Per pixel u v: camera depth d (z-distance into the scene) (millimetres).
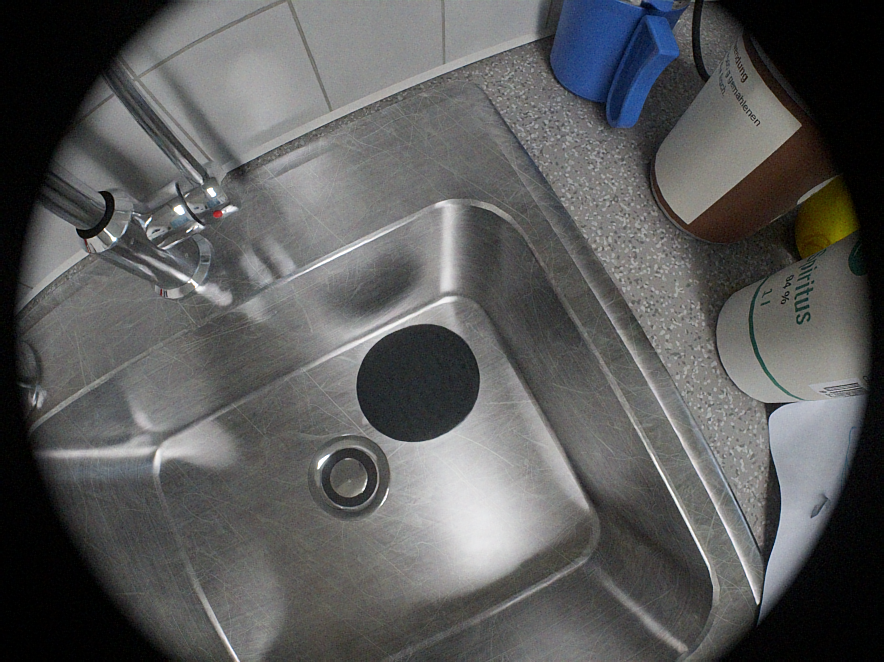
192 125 230
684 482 223
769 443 228
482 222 285
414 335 416
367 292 334
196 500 388
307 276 266
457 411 397
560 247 257
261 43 204
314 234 263
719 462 227
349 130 279
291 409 408
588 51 243
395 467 393
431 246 315
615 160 274
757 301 206
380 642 355
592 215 264
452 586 367
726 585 207
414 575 370
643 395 235
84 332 252
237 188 271
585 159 274
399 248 293
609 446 282
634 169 272
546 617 315
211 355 296
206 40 185
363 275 303
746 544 211
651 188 268
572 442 358
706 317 247
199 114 225
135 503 353
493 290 368
